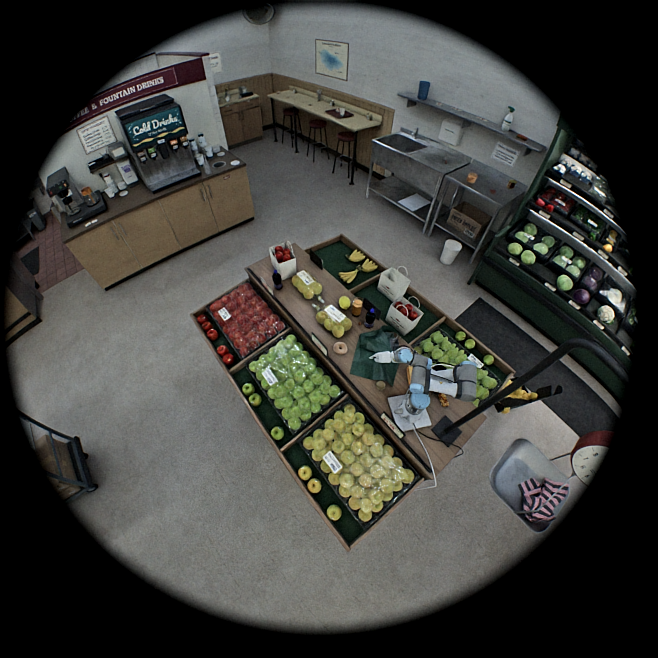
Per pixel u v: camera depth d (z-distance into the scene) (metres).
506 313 3.006
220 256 3.545
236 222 3.751
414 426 1.395
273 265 2.065
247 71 4.947
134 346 2.766
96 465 2.077
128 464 2.104
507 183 2.996
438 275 3.341
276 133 5.928
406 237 3.758
